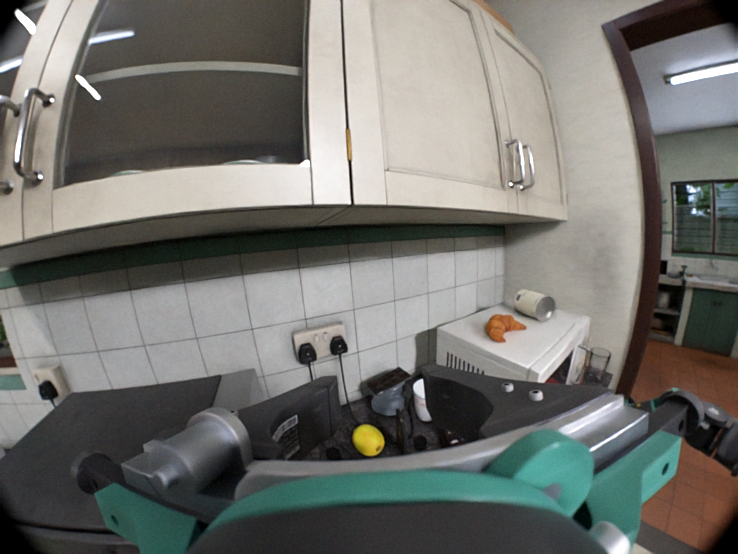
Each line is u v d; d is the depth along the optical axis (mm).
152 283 401
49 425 129
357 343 672
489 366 476
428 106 348
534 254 869
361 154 293
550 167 610
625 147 456
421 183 345
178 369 439
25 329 210
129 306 375
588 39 409
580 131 582
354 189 294
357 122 284
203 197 210
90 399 226
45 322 248
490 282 963
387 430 549
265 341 543
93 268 321
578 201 659
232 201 226
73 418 168
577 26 415
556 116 646
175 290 430
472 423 69
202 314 465
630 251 511
